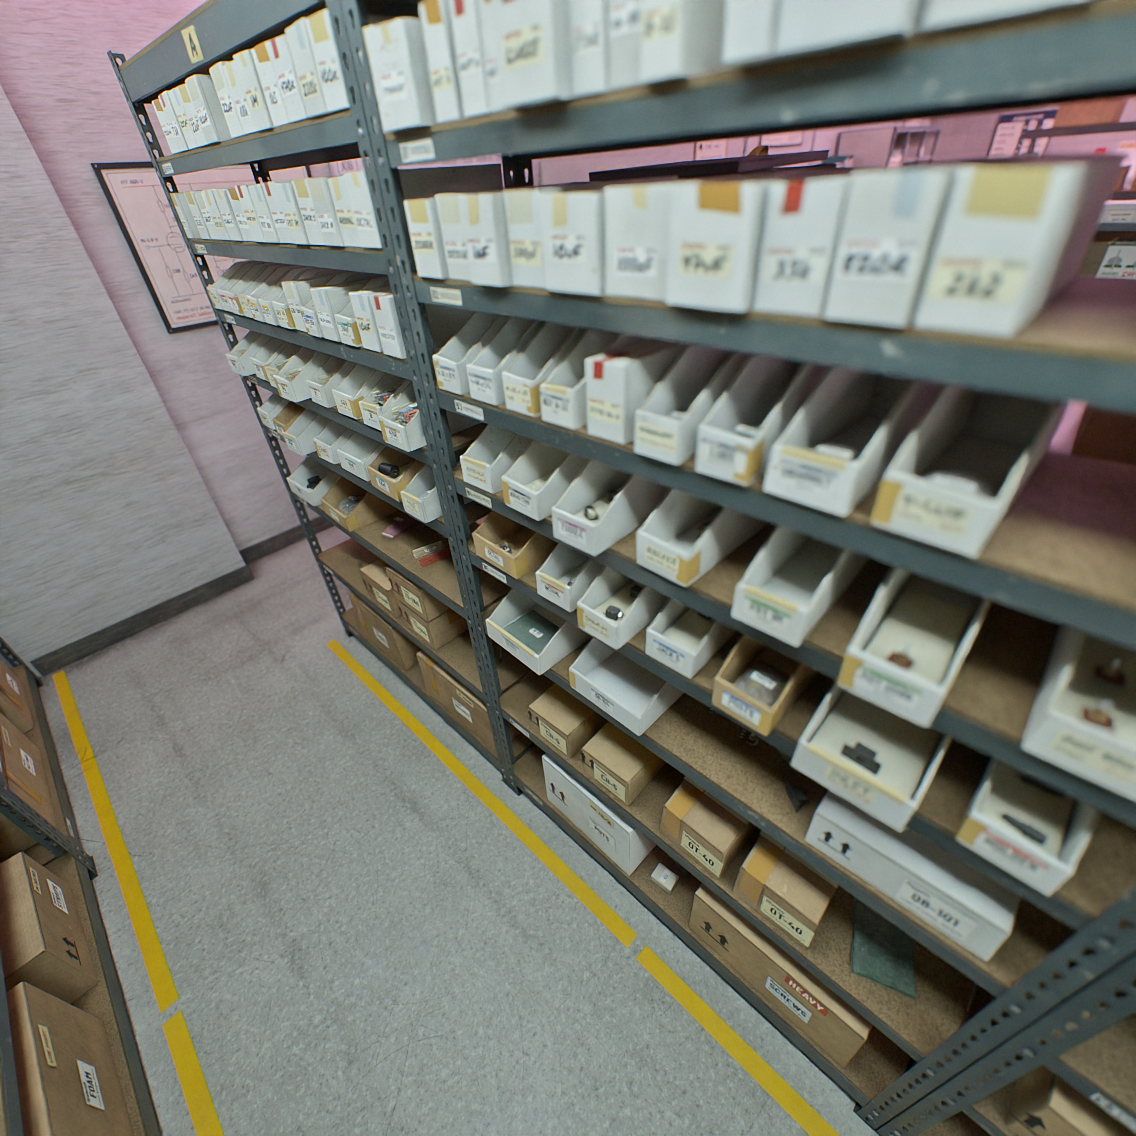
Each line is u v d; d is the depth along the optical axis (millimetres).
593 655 1217
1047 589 486
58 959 1296
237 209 1291
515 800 1860
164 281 2416
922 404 632
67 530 2366
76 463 2303
